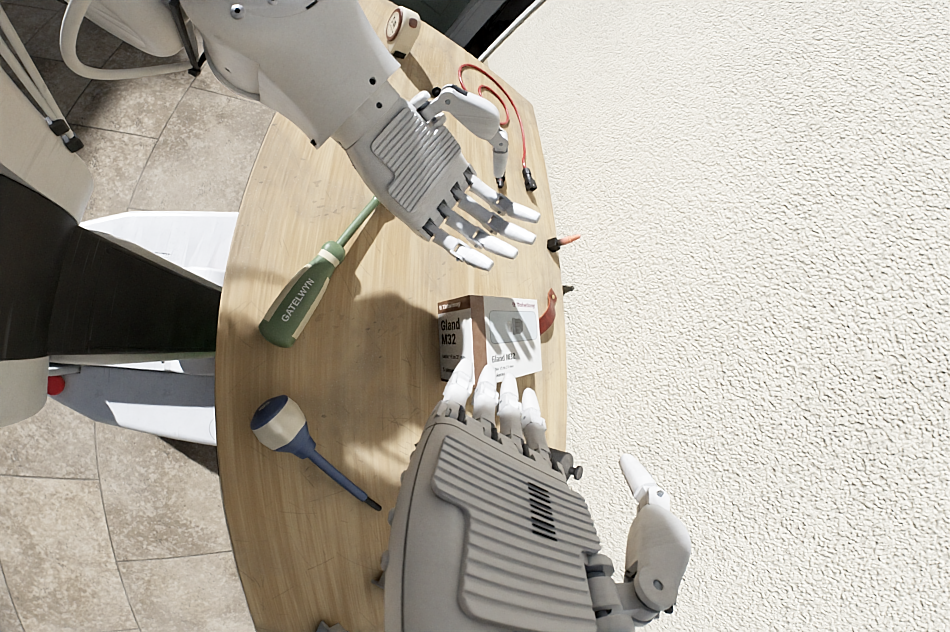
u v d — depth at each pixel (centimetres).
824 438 15.4
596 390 46.9
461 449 8.0
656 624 23.5
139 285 15.7
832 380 16.0
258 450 16.6
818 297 18.6
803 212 19.9
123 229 27.5
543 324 42.2
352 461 21.7
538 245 48.3
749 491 21.6
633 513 35.1
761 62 20.5
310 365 21.1
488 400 14.6
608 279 47.5
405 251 29.4
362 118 11.9
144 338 16.5
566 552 5.5
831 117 14.3
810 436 16.9
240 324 17.6
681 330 35.2
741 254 27.8
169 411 30.5
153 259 17.9
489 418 12.8
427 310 30.3
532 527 6.0
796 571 12.1
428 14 124.2
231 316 17.2
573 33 53.8
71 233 7.8
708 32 26.2
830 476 13.4
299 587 14.9
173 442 47.4
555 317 48.5
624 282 44.7
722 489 24.8
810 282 19.5
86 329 9.7
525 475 8.3
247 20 5.1
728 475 24.7
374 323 25.8
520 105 56.5
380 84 10.4
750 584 16.0
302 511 17.5
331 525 18.8
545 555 5.1
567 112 56.8
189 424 32.5
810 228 19.3
